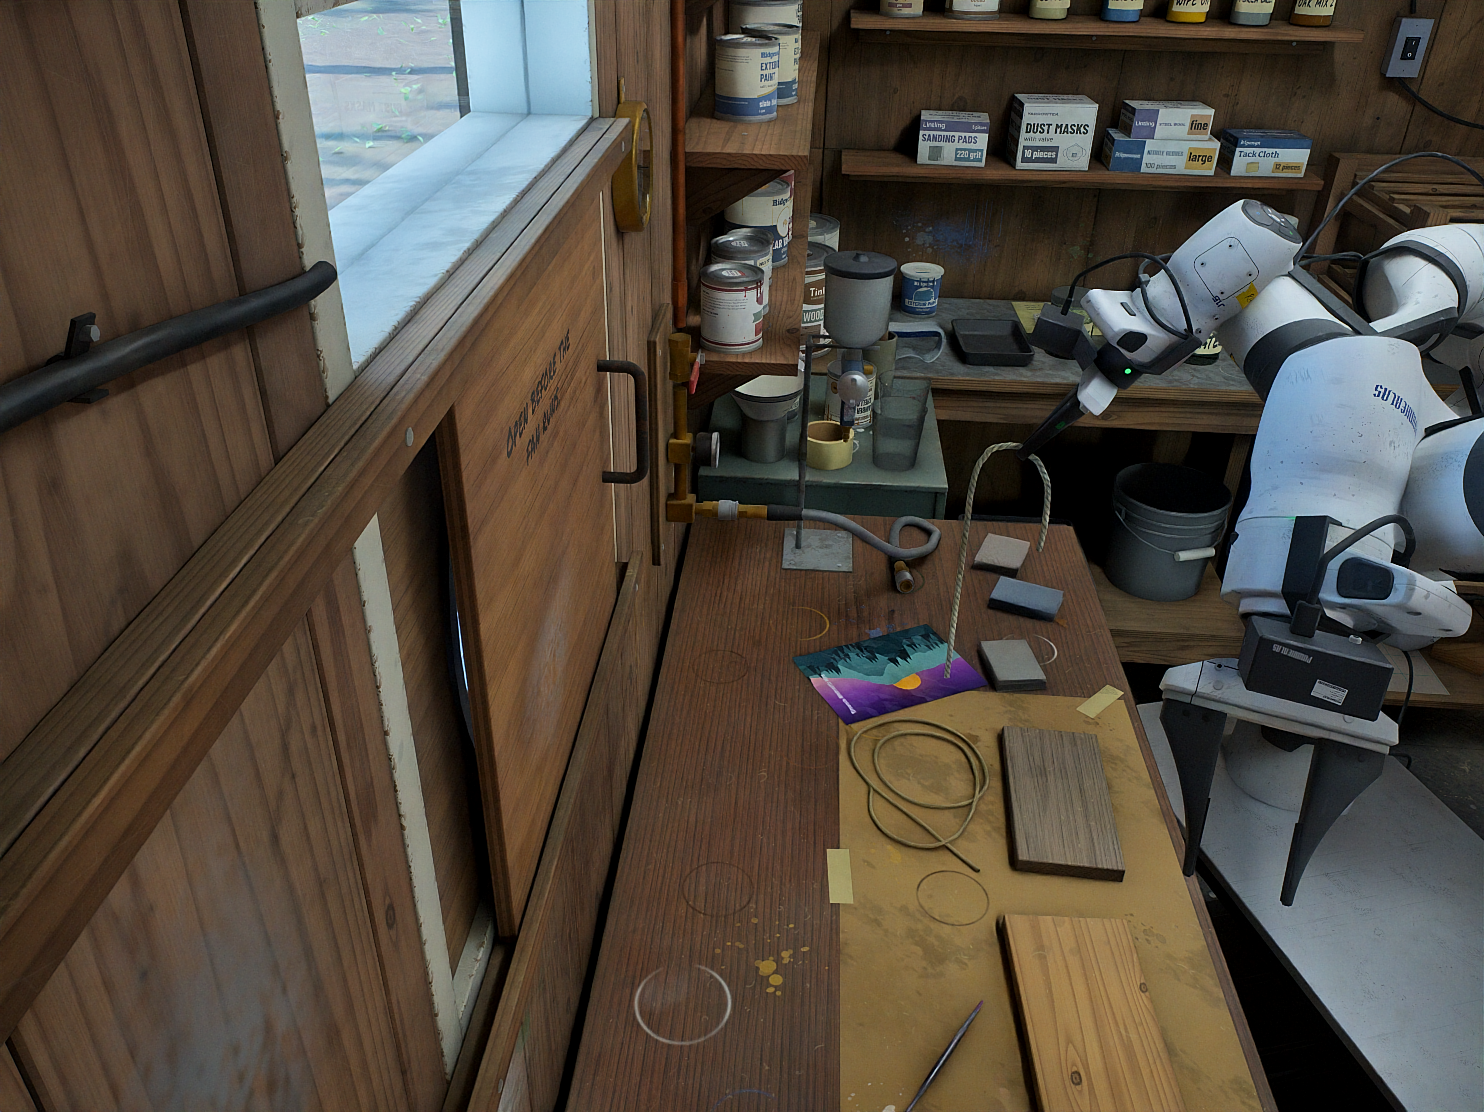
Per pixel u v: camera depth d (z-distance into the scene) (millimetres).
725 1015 1064
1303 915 1407
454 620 659
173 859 354
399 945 569
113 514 313
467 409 578
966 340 2440
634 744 1394
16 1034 286
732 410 2123
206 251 354
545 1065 952
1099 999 1064
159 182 327
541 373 733
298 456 411
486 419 613
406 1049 589
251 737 401
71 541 296
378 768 526
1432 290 1212
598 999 1077
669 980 1096
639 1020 1058
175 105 332
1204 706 704
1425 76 2386
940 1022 1061
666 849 1240
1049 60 2425
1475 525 660
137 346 300
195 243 347
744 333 1567
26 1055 290
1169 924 1163
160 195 327
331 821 475
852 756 1366
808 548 1777
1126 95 2448
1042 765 1338
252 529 367
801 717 1434
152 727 285
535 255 645
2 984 233
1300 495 688
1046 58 2423
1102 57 2414
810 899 1184
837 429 1969
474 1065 679
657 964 1112
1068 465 2896
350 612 483
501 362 637
